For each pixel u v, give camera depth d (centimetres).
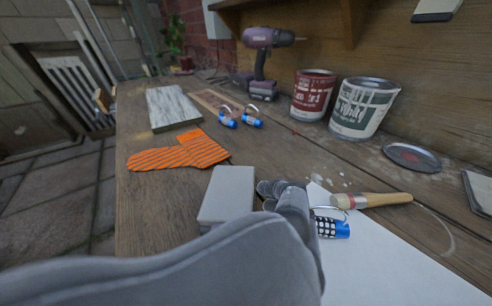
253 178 22.7
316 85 38.4
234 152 34.5
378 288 16.1
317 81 37.8
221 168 24.2
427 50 29.3
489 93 25.7
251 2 45.3
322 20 42.0
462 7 24.8
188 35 139.3
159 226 21.7
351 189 26.1
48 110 163.0
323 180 27.7
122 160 33.0
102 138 194.8
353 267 17.6
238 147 35.9
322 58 45.8
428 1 23.7
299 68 53.4
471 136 28.9
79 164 158.8
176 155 33.2
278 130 41.6
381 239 19.8
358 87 30.7
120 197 25.6
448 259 18.1
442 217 22.0
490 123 26.7
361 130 34.8
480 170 28.9
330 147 35.3
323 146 35.7
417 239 19.8
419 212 22.7
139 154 33.8
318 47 45.5
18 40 141.8
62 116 183.4
